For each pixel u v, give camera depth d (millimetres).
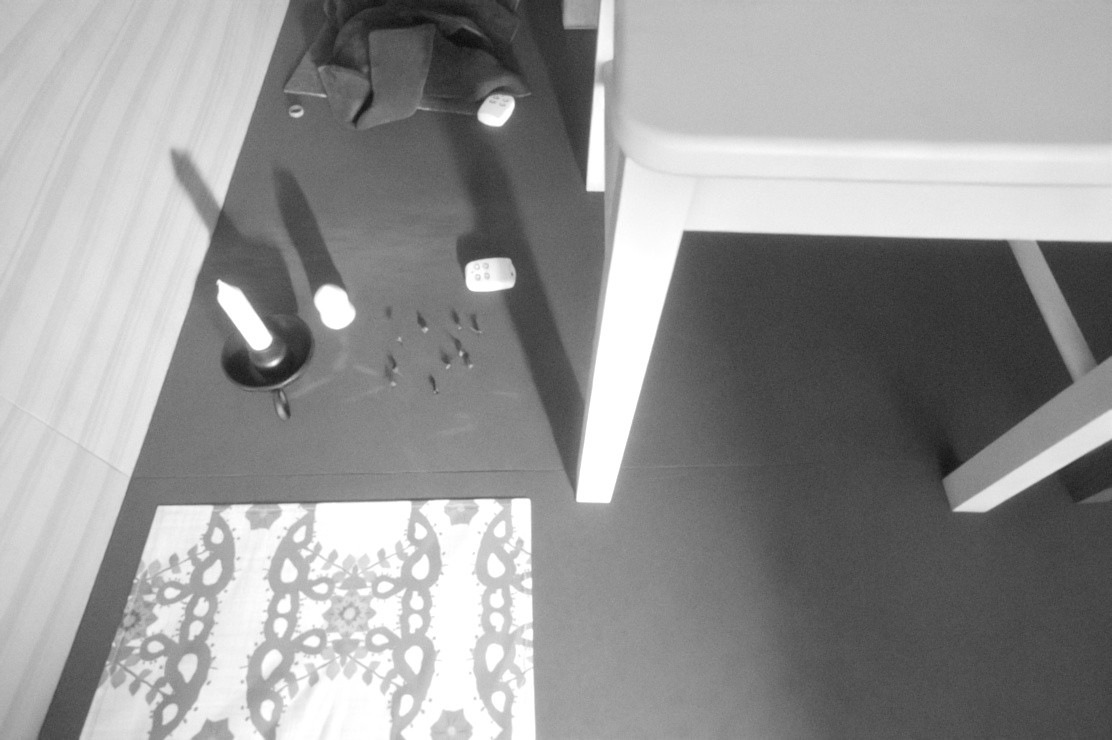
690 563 626
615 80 292
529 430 696
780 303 794
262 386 701
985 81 290
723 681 572
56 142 569
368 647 578
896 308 794
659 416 709
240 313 626
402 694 559
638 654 582
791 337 768
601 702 561
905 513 657
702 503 658
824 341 766
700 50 298
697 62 293
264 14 1005
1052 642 596
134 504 644
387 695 559
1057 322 533
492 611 597
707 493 664
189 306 771
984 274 825
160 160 720
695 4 317
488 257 821
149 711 550
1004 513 659
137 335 673
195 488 654
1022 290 813
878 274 821
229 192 870
